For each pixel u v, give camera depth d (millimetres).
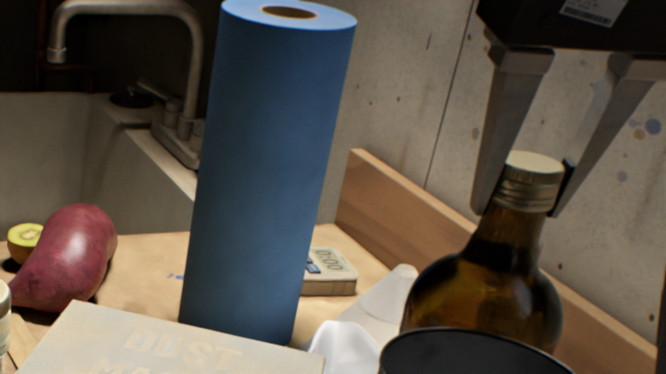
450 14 976
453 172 994
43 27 1851
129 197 1516
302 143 800
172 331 559
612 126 516
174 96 1474
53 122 1671
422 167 1039
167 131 1468
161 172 1400
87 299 924
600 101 511
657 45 474
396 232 1062
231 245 848
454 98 982
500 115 503
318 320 967
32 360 520
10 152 1672
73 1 1295
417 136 1042
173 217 1369
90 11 1306
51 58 1323
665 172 763
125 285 995
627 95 504
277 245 844
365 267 1080
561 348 856
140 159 1470
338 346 760
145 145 1474
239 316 877
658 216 773
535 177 523
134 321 565
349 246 1124
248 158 808
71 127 1685
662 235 771
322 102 789
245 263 852
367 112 1122
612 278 820
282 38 756
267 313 879
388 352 520
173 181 1364
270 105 782
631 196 795
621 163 801
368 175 1100
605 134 519
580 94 834
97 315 567
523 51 479
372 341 741
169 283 1007
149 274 1020
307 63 766
